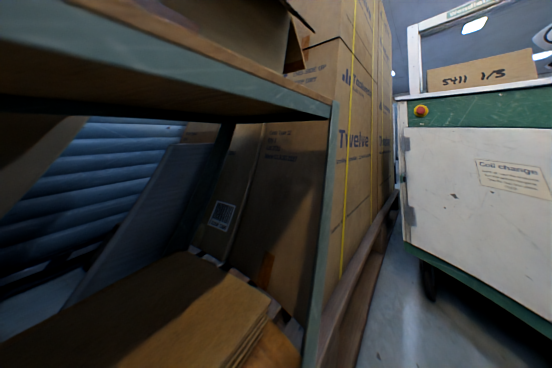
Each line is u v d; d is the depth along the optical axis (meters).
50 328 0.331
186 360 0.251
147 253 0.469
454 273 0.503
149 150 0.935
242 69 0.170
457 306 0.560
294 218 0.428
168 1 0.188
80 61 0.188
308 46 0.580
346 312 0.486
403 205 0.595
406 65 3.148
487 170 0.498
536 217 0.448
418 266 0.662
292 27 0.343
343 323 0.467
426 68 3.252
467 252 0.487
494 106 0.536
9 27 0.102
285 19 0.317
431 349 0.465
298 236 0.408
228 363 0.249
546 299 0.431
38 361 0.296
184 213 0.482
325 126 0.453
